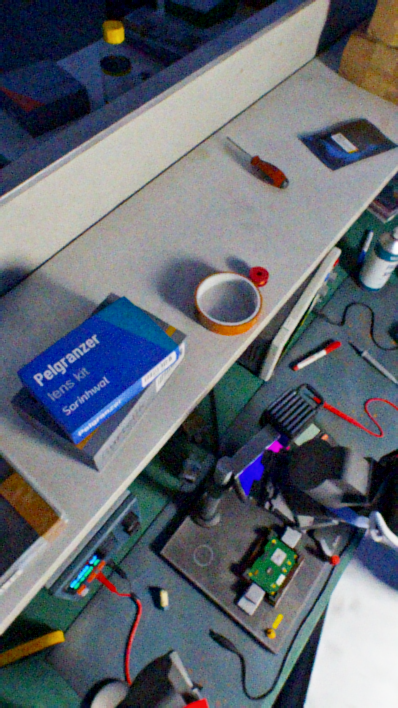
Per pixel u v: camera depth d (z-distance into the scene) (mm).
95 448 455
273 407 696
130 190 700
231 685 740
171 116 677
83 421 437
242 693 736
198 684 737
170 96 648
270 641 761
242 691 737
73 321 585
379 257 1068
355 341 1092
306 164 773
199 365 566
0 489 442
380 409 1007
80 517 468
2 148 709
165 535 847
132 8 3119
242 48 719
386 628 830
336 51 969
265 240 678
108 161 621
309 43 902
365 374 1048
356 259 1226
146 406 522
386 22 796
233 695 734
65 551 452
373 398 1019
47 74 740
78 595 751
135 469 497
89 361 468
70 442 456
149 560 824
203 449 936
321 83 902
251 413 981
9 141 719
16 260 586
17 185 517
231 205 710
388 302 1158
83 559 642
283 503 570
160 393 544
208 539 834
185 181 730
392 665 802
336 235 694
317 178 757
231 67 730
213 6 903
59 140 561
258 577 793
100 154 600
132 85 743
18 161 537
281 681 749
